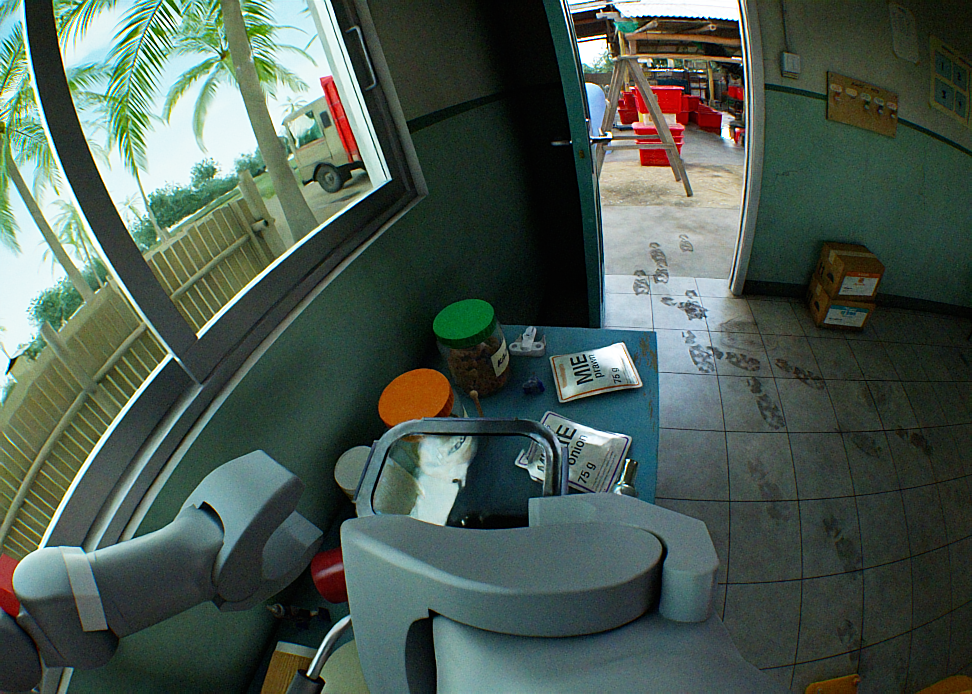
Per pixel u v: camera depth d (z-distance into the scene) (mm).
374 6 482
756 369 1236
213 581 155
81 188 175
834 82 650
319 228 537
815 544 627
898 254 908
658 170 3396
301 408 468
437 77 739
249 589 177
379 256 621
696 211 2453
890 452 652
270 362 417
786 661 397
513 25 1124
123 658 124
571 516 118
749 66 864
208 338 359
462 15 822
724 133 4644
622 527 76
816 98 766
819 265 1200
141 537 139
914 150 536
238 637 295
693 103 5056
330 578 347
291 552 234
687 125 5420
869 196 870
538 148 1530
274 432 421
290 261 478
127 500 228
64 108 120
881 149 684
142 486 251
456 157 870
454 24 784
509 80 1257
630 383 550
